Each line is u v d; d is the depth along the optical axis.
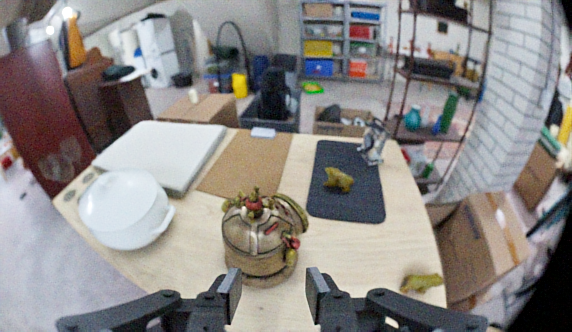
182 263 0.322
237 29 2.941
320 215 0.400
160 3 4.306
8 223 0.810
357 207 0.397
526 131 0.252
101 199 0.301
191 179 0.533
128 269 0.293
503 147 0.388
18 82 0.759
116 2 3.053
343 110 1.797
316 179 0.504
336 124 1.552
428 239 0.261
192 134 0.749
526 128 0.249
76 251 0.881
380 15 2.974
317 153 0.603
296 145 0.662
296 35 3.821
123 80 1.792
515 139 0.307
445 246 0.450
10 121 0.710
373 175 0.476
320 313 0.056
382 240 0.306
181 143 0.697
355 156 0.561
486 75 2.319
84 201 0.308
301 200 0.453
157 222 0.331
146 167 0.582
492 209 0.296
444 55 2.486
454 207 0.473
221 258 0.335
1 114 0.626
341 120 1.647
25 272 0.490
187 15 4.294
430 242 0.252
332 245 0.330
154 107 3.359
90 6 2.551
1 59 0.564
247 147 0.677
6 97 0.663
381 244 0.299
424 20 2.641
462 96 2.516
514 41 0.253
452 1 0.543
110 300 0.633
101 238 0.272
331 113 1.637
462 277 0.254
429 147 1.535
